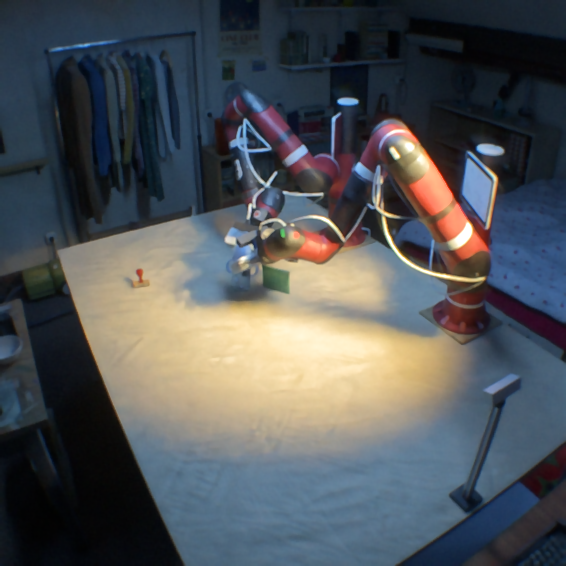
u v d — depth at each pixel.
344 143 2.067
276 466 1.242
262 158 4.026
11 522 1.857
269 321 1.780
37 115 3.116
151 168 3.295
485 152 1.446
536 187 3.958
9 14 2.754
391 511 1.119
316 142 3.913
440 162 5.100
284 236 1.497
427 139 5.053
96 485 2.055
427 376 1.523
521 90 4.391
